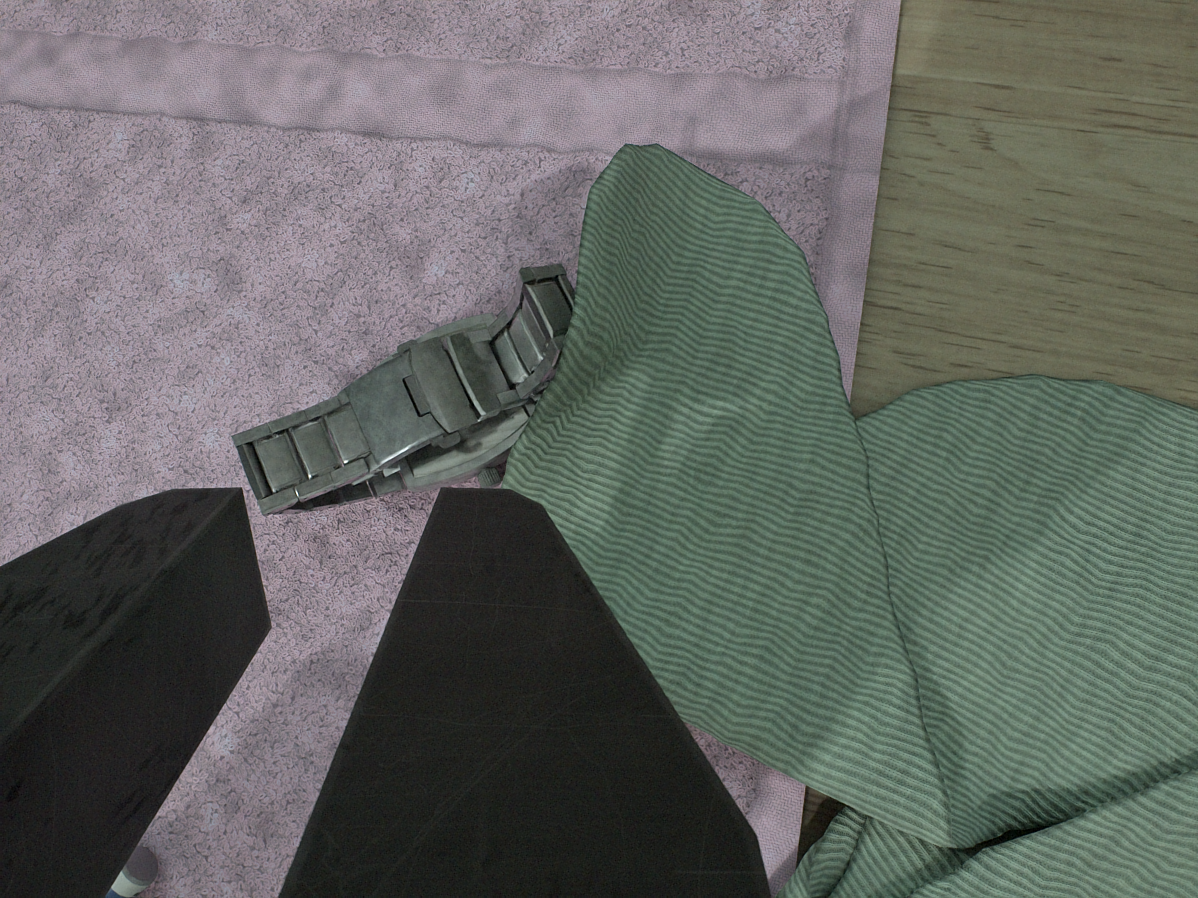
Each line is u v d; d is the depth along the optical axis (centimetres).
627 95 19.6
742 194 18.6
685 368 18.1
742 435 17.6
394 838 5.5
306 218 20.5
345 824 5.7
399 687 7.0
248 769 18.6
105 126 21.8
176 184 21.2
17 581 8.7
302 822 18.2
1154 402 16.9
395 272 19.9
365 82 20.8
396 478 18.1
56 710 7.1
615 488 17.9
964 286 18.1
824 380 17.5
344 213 20.3
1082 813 15.2
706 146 19.1
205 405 20.1
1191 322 17.3
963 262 18.2
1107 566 16.1
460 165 20.0
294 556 19.2
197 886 18.4
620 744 6.4
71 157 21.9
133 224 21.2
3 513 20.6
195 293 20.7
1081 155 18.1
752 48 19.3
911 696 15.9
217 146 21.2
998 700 16.4
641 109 19.5
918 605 17.0
